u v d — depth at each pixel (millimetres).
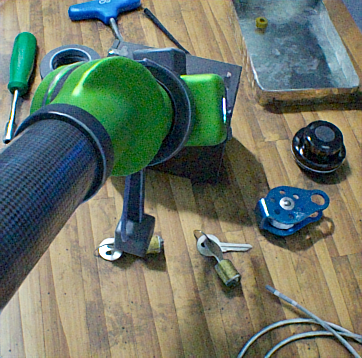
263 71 735
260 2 805
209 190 630
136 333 535
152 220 392
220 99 381
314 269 582
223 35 773
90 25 771
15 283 174
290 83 726
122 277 567
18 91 678
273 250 592
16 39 714
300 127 688
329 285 573
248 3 804
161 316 546
